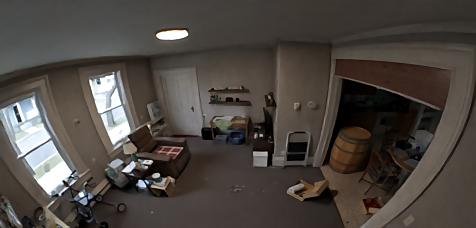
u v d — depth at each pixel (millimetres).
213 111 4071
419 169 611
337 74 2012
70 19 415
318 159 2815
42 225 499
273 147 3238
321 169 2799
